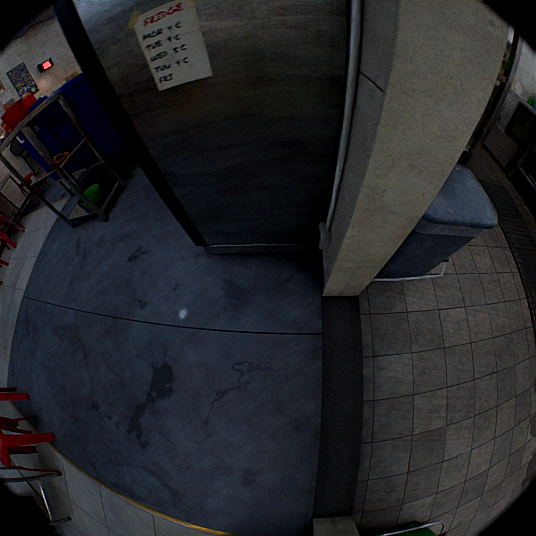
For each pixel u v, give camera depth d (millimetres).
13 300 1230
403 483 501
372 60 198
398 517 400
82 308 1081
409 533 273
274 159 560
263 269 1061
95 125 1076
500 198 1109
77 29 138
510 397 527
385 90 194
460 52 102
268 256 1091
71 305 1103
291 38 260
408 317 861
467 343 742
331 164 558
